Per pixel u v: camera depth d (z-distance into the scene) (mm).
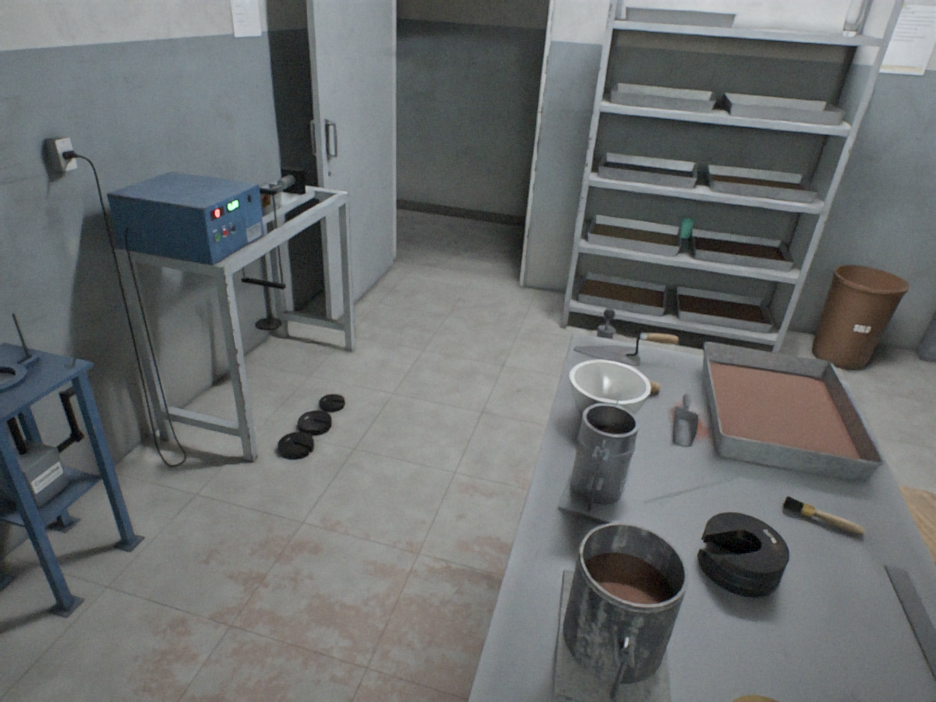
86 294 2202
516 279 4324
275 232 2433
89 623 1887
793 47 3172
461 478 2536
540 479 1367
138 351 2502
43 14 1861
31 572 2034
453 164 5228
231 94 2765
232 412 2836
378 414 2882
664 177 3223
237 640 1865
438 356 3365
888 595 1144
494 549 2222
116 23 2115
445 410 2938
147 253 2179
